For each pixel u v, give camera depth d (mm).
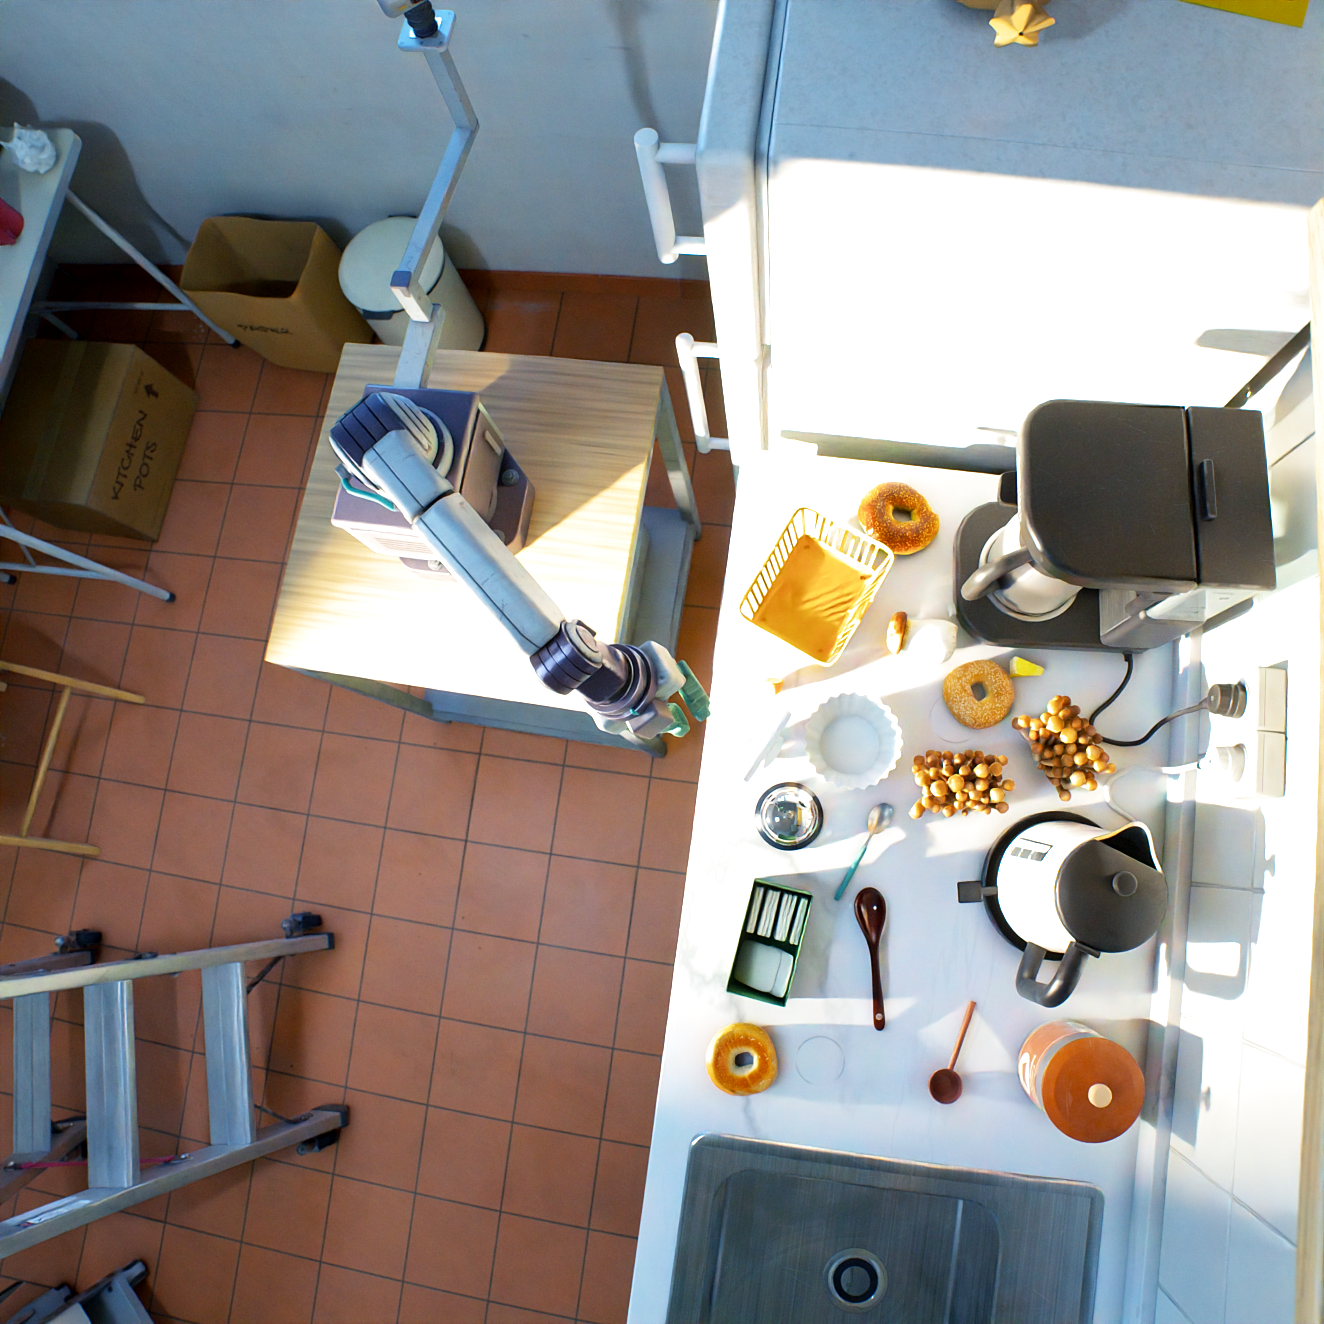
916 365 1059
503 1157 1989
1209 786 1051
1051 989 928
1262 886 898
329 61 1639
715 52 785
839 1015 1128
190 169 2002
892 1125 1097
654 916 2059
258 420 2391
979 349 1001
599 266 2247
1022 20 683
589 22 1494
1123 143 725
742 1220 1242
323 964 2107
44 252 1699
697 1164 1107
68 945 2072
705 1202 1098
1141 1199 1028
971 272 865
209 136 1882
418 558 1354
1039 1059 1020
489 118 1759
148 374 2208
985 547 1181
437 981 2076
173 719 2257
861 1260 1217
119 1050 1583
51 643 2333
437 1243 1966
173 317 2485
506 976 2064
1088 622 1153
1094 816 1143
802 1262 1224
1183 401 1032
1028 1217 1059
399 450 745
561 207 2026
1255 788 882
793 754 1194
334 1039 2072
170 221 2219
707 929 1163
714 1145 1110
